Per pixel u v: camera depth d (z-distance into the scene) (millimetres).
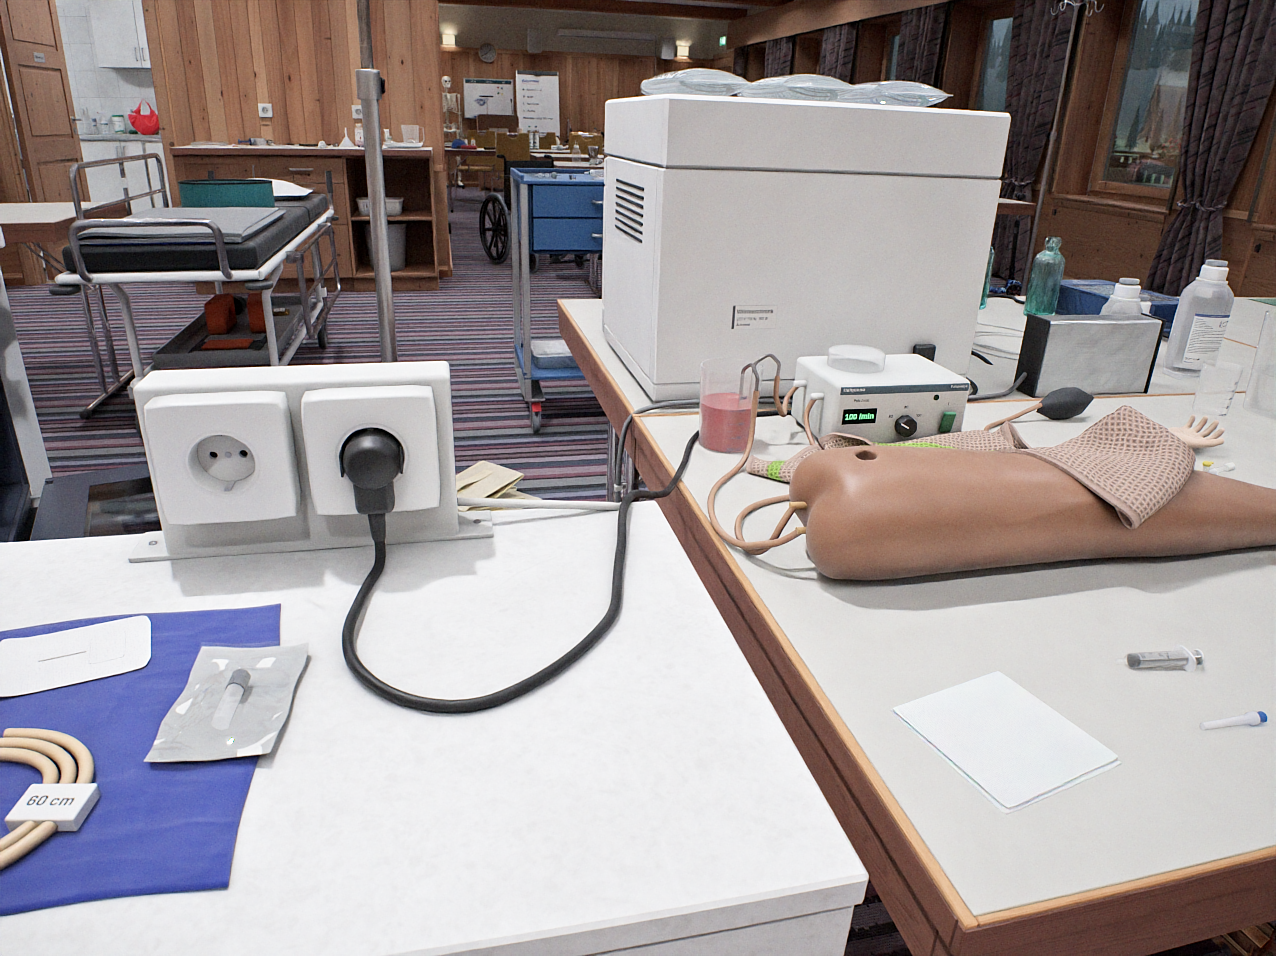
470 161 11175
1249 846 435
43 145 5517
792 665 589
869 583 689
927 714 529
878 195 1041
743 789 388
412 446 551
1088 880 415
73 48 7906
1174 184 5249
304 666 463
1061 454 707
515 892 331
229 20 5161
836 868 347
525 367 3004
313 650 477
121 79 8106
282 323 3604
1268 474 949
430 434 551
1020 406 1157
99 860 333
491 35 13415
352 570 563
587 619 518
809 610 648
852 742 509
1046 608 660
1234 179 4785
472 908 323
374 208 1232
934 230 1076
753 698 451
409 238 5898
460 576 561
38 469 2056
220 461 544
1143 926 434
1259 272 4756
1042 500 668
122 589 529
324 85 5430
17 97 5168
